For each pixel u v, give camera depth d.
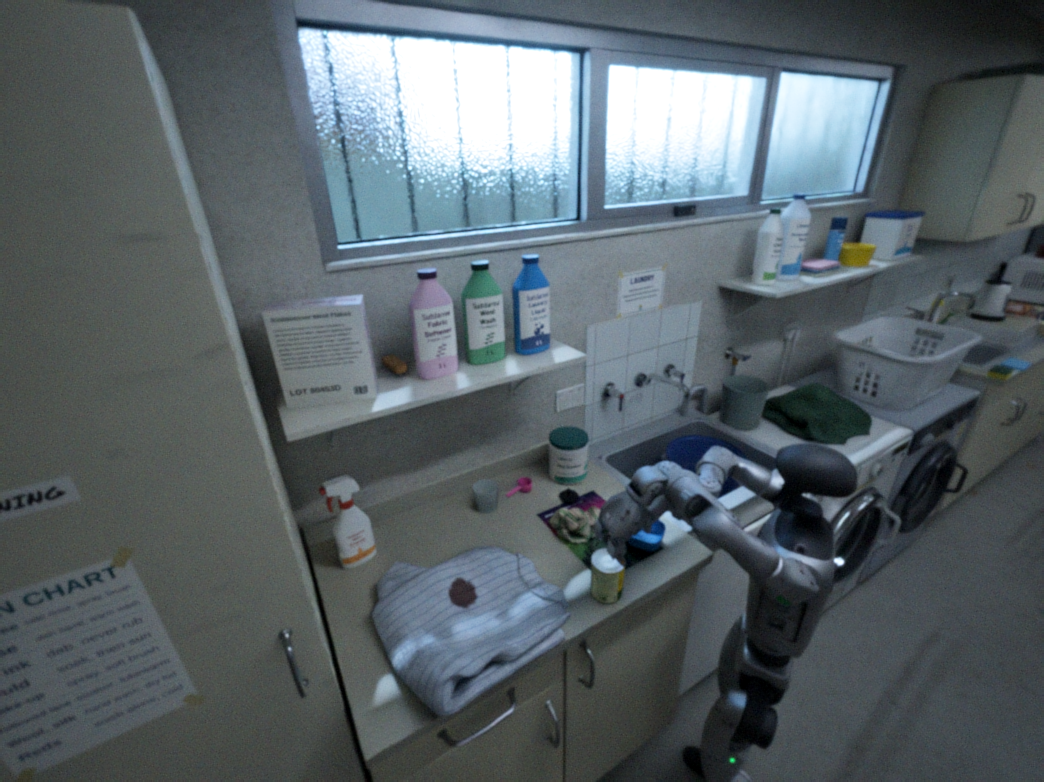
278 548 0.727
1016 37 2.345
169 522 0.634
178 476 0.620
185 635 0.699
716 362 2.006
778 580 0.850
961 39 2.105
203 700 0.750
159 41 0.833
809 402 1.964
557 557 1.244
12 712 0.616
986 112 1.995
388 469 1.370
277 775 0.884
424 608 1.053
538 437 1.630
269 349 1.097
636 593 1.133
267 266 1.037
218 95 0.898
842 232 1.924
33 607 0.587
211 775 0.809
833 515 1.728
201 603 0.695
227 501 0.663
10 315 0.486
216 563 0.686
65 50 0.443
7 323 0.487
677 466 0.971
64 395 0.531
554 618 1.015
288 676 0.819
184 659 0.711
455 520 1.386
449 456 1.465
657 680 1.404
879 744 1.630
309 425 0.976
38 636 0.601
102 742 0.691
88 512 0.582
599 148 1.393
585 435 1.512
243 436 0.644
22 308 0.489
